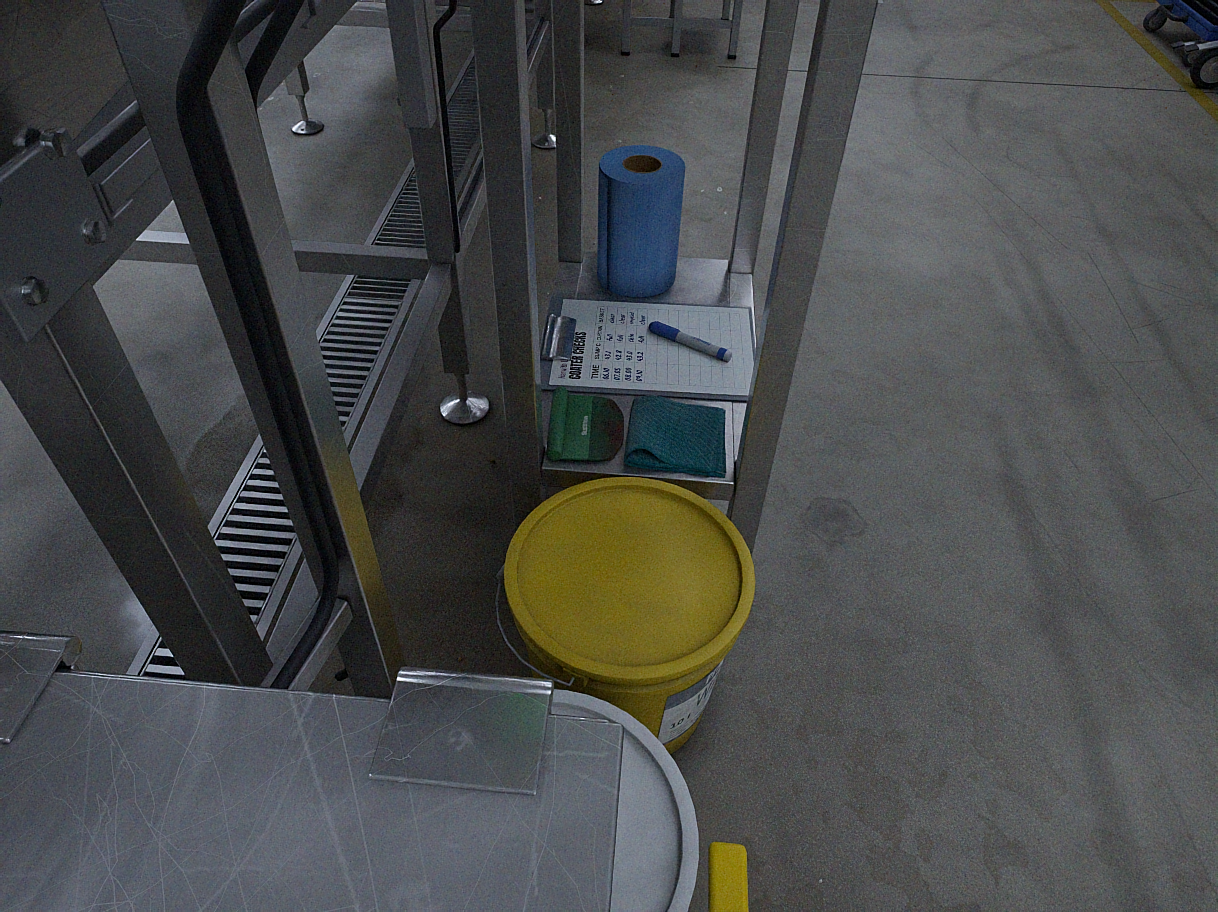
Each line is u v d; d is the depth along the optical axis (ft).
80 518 4.369
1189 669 3.855
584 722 0.866
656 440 3.576
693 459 3.567
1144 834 3.323
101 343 1.565
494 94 2.455
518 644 3.883
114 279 5.921
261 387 1.753
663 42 9.433
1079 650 3.916
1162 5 9.449
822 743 3.568
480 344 5.472
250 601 4.026
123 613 3.962
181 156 1.402
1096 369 5.407
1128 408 5.141
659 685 2.903
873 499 4.568
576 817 0.797
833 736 3.591
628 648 2.907
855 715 3.662
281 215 1.595
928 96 8.490
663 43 9.410
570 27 3.829
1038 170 7.377
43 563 4.160
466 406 4.942
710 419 3.750
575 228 4.540
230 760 0.830
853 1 2.200
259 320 1.585
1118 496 4.617
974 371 5.369
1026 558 4.298
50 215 1.376
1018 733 3.617
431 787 0.815
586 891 0.751
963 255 6.357
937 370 5.369
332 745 0.843
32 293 1.326
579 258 4.667
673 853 2.427
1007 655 3.890
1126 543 4.381
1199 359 5.501
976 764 3.515
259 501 4.519
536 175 7.137
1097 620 4.037
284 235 1.614
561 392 3.784
